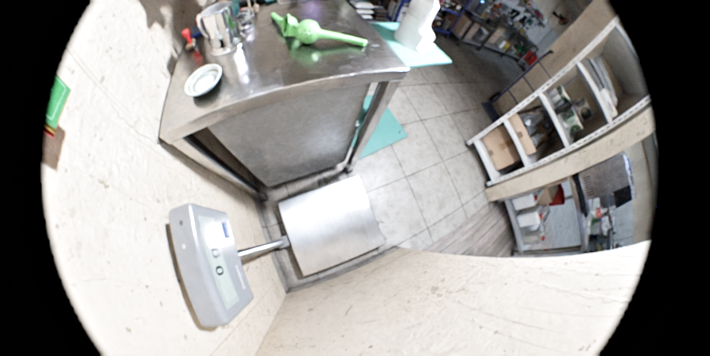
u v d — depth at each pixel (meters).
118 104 0.125
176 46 0.311
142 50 0.164
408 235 1.118
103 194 0.089
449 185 1.296
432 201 1.227
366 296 0.527
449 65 1.904
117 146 0.129
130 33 0.107
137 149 0.183
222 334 0.226
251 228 0.742
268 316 0.484
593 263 0.084
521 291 0.191
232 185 0.682
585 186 0.500
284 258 0.950
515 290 0.206
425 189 1.248
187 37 0.293
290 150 0.699
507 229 1.273
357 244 0.975
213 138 0.588
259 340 0.339
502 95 1.740
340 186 1.069
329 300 0.588
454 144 1.443
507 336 0.125
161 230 0.209
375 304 0.449
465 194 1.299
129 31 0.101
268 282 0.656
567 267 0.138
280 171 0.856
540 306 0.126
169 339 0.099
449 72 1.838
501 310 0.186
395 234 1.107
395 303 0.412
